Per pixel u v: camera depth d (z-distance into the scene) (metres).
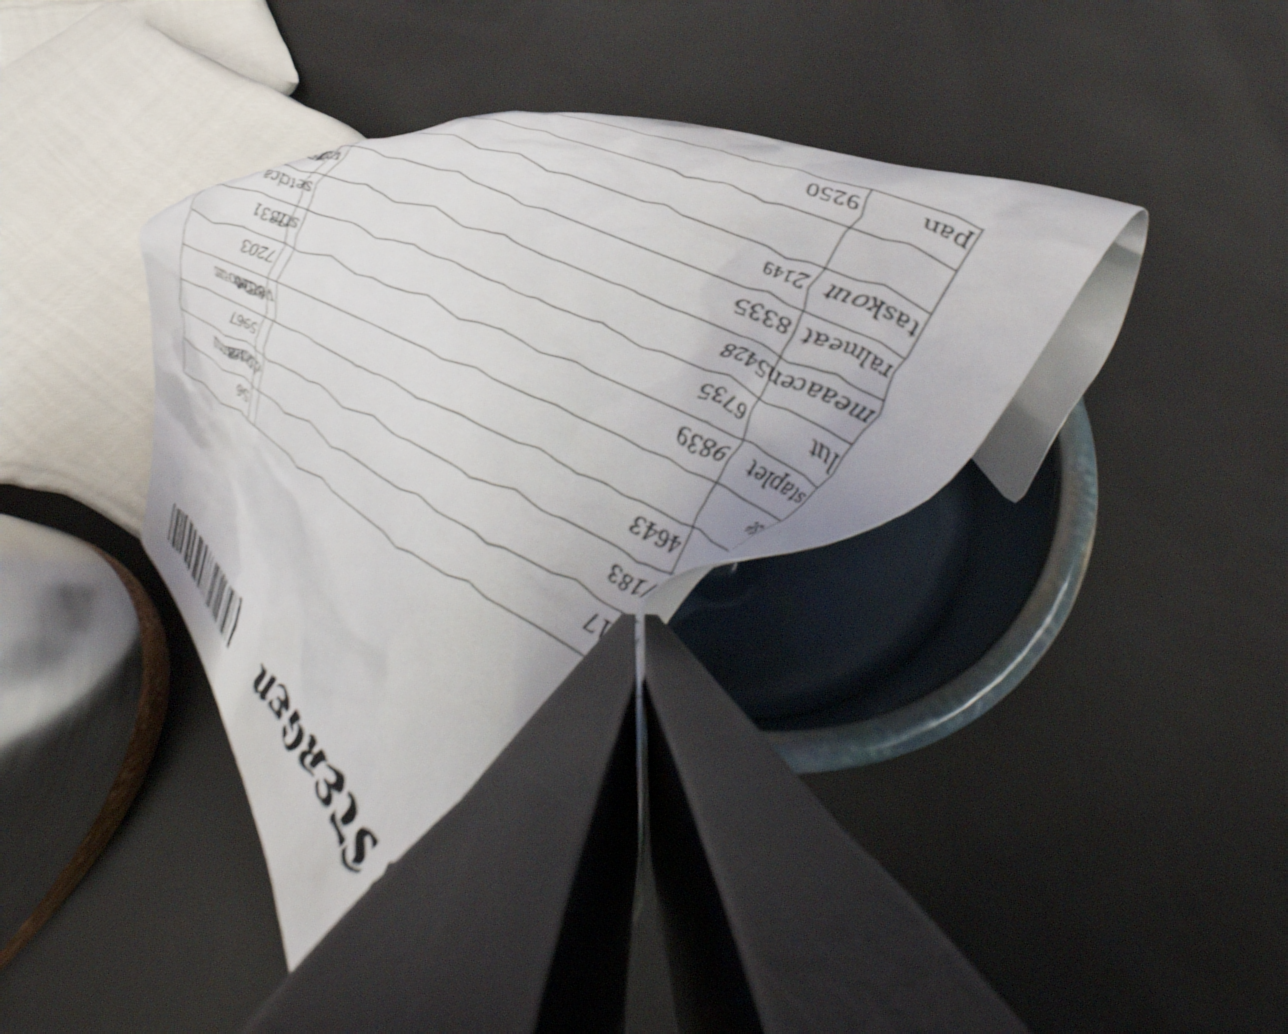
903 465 0.116
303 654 0.154
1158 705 0.187
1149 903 0.174
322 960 0.062
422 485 0.145
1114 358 0.222
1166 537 0.202
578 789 0.077
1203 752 0.183
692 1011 0.080
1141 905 0.174
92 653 0.161
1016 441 0.156
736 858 0.069
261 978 0.173
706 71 0.275
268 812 0.147
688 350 0.140
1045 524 0.146
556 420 0.143
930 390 0.120
